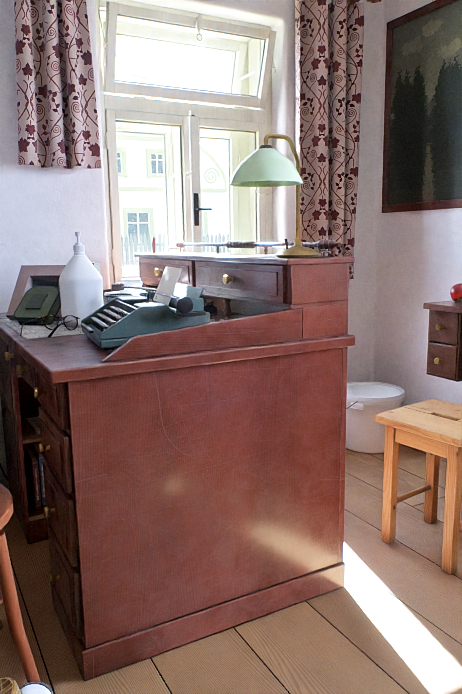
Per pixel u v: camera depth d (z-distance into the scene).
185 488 1.455
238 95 2.818
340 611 1.645
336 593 1.729
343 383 1.647
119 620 1.423
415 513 2.220
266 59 2.795
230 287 1.771
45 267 2.055
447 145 2.744
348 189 2.950
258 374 1.507
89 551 1.359
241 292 1.723
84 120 2.342
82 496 1.330
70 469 1.328
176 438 1.422
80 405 1.296
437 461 2.097
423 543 2.002
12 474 2.177
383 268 3.214
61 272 2.031
